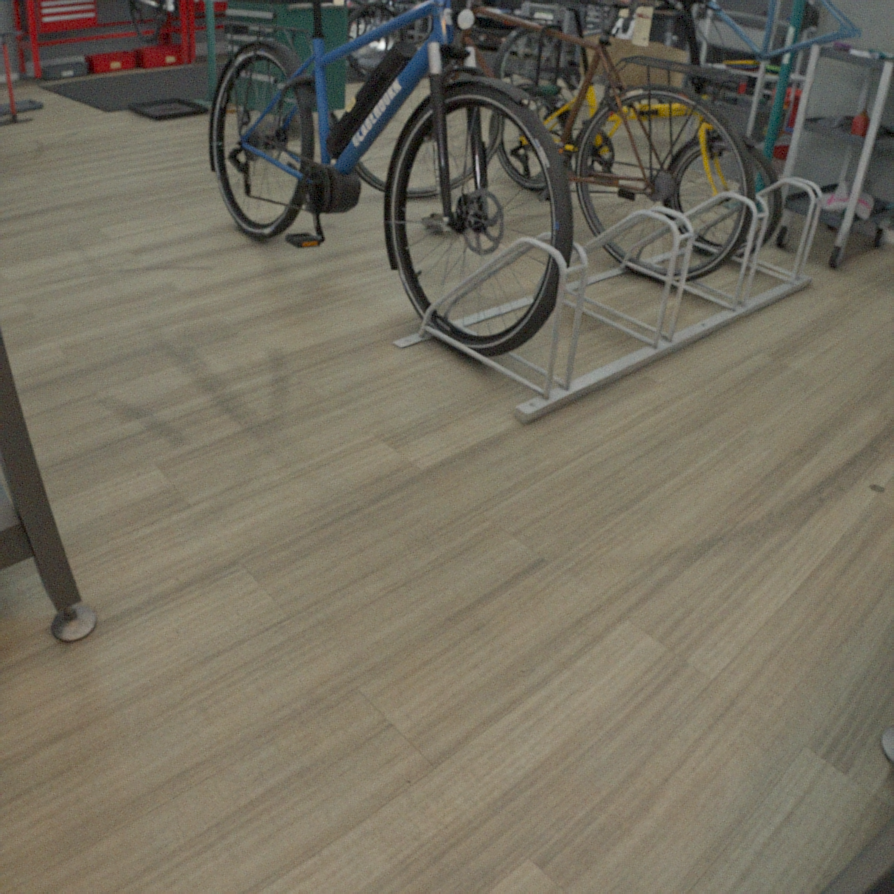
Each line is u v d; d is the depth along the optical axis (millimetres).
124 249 2596
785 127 4486
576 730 1087
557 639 1238
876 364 2225
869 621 1296
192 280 2380
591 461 1675
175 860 867
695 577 1380
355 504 1498
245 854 886
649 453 1717
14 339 1989
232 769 990
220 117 2731
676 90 2212
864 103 3160
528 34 4796
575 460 1674
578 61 8320
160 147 3945
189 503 1462
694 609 1310
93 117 4716
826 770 1029
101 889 819
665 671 1189
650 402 1911
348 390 1860
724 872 896
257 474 1556
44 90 5838
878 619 1301
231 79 2610
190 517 1427
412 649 1202
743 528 1509
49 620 1177
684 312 2419
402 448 1669
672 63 2212
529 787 1003
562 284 1656
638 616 1291
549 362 1770
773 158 4871
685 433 1799
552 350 1751
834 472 1701
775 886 876
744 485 1635
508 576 1357
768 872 894
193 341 2028
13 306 2168
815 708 1129
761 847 926
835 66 3290
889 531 1524
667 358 2128
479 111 1875
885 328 2484
